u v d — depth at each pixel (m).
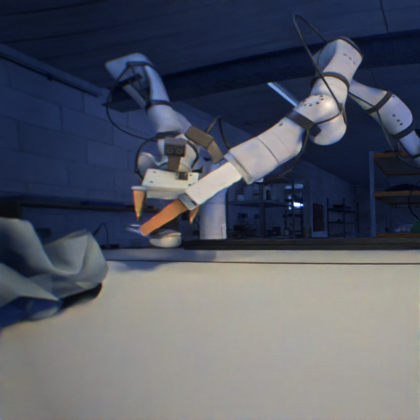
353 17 1.408
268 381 0.125
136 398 0.106
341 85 0.581
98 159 2.006
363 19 1.425
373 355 0.154
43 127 1.704
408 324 0.206
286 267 0.539
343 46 0.643
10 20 1.408
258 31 1.493
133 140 2.275
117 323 0.199
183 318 0.217
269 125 3.664
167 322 0.206
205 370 0.133
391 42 1.621
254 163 0.486
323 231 6.776
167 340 0.170
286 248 0.992
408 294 0.302
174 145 0.574
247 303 0.270
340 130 0.549
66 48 1.573
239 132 3.735
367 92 0.761
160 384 0.118
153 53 1.623
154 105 0.736
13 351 0.152
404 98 2.952
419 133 2.735
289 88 2.650
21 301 0.203
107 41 1.512
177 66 1.778
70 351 0.150
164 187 0.574
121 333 0.179
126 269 0.513
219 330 0.193
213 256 0.790
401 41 1.609
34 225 1.654
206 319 0.217
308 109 0.496
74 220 1.858
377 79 2.528
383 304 0.264
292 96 2.745
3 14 1.385
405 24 1.468
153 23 1.387
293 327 0.202
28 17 1.380
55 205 1.585
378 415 0.100
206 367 0.136
